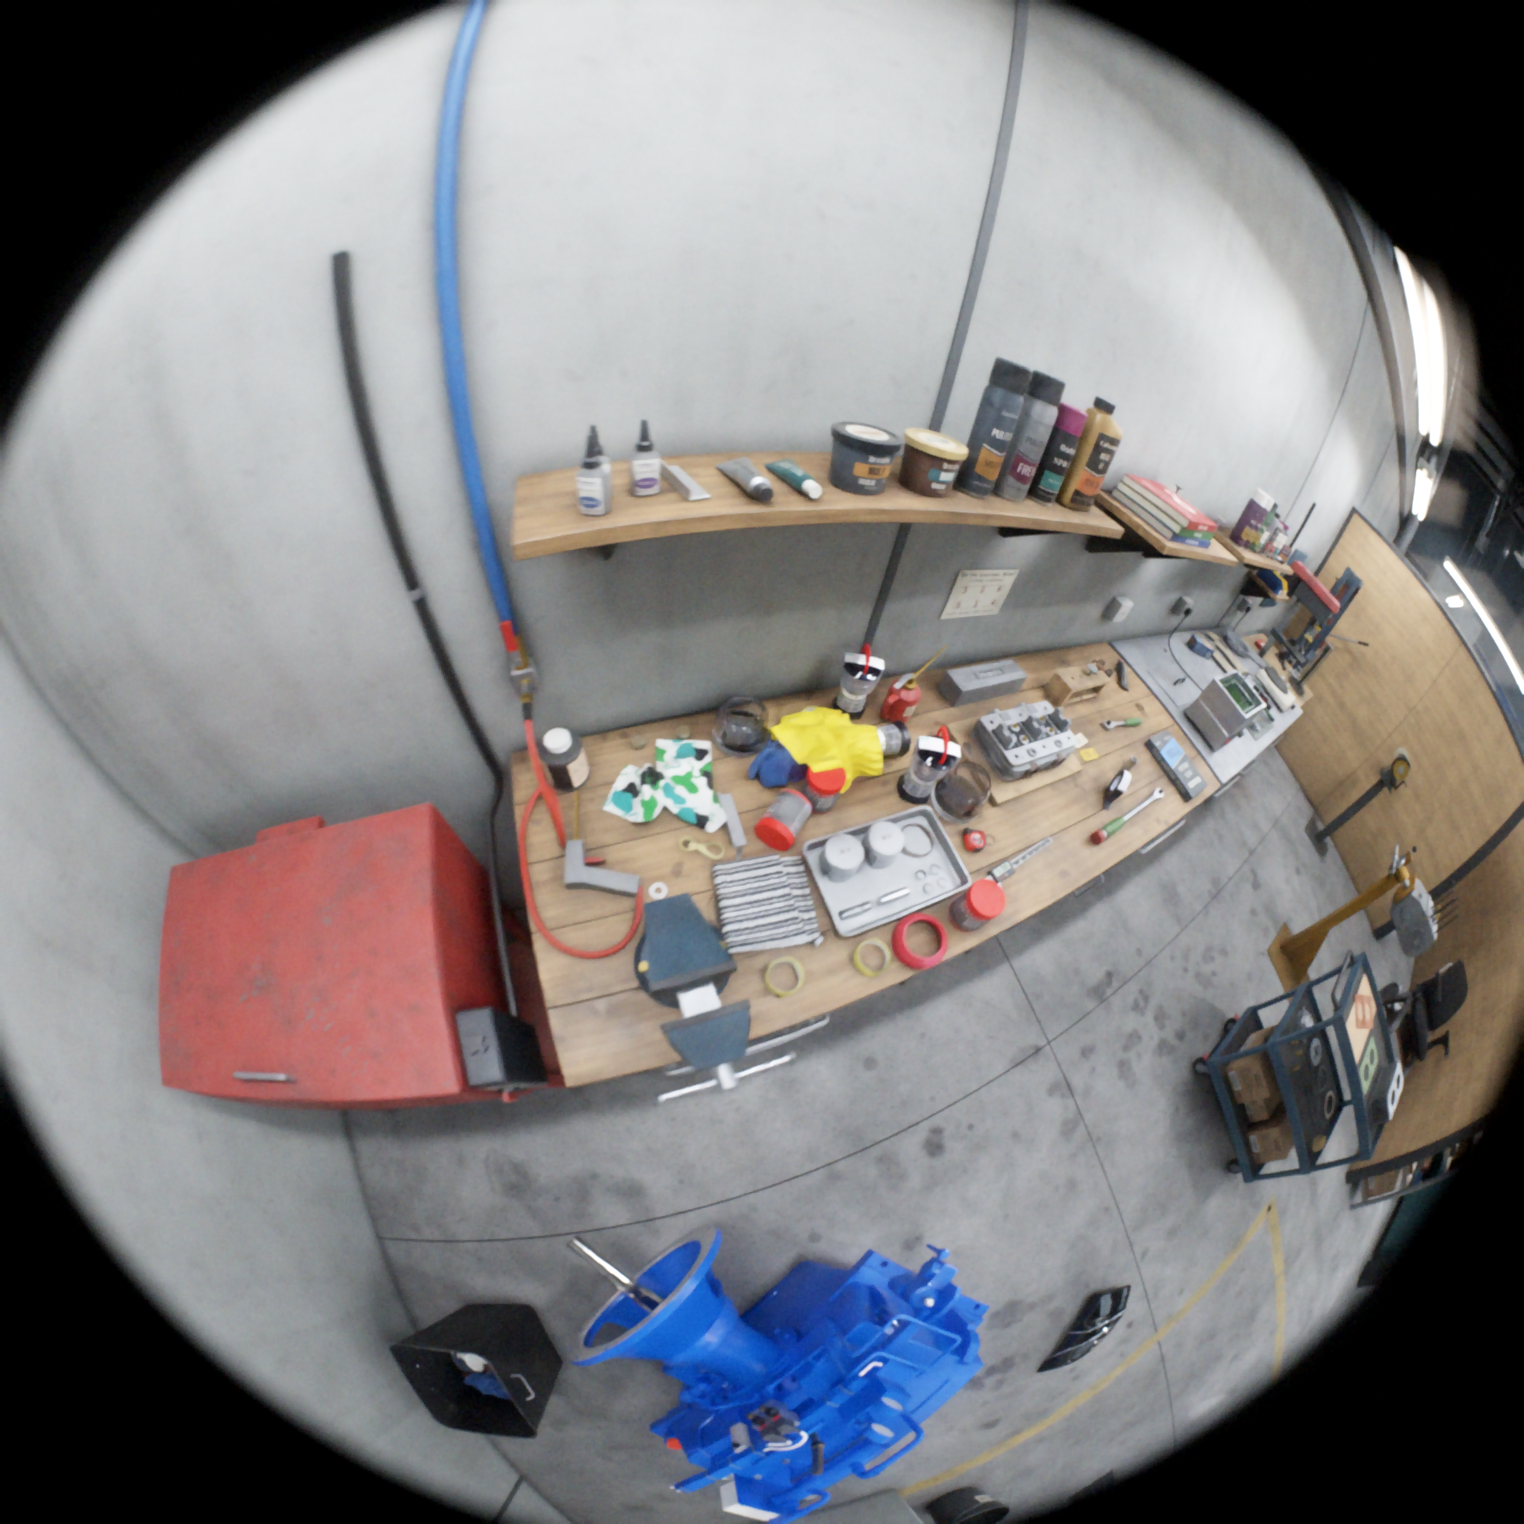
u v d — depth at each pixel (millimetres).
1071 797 1108
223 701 592
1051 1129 1298
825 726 1060
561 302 419
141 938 493
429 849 760
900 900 912
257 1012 501
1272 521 1069
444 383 442
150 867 597
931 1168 1236
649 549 782
